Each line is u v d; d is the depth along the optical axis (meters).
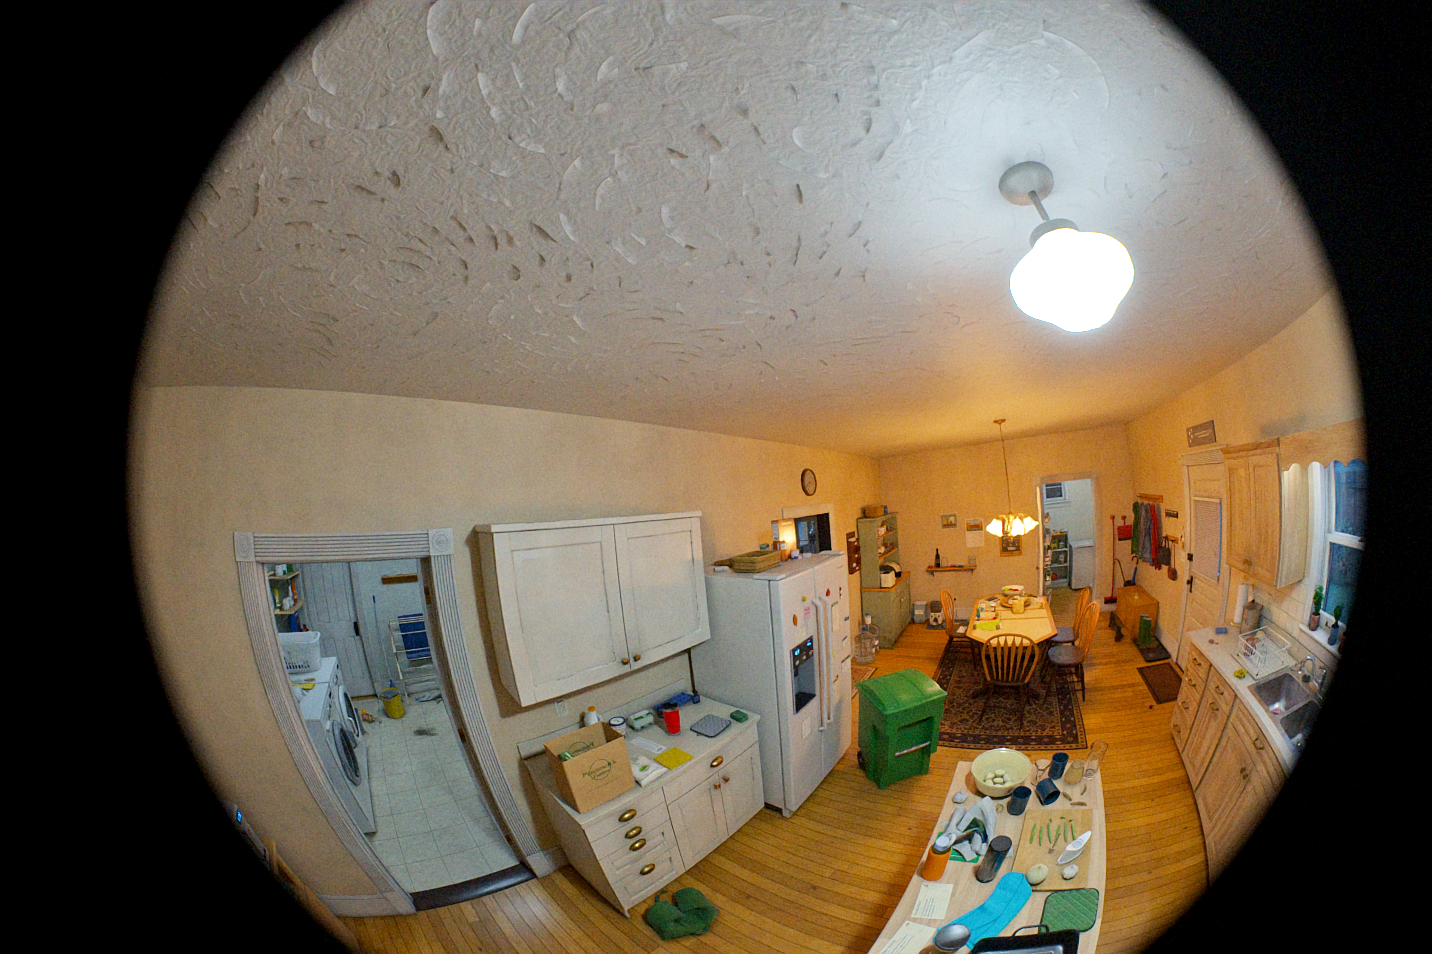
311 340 0.580
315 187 0.199
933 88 0.314
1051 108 0.267
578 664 1.480
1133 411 2.765
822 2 0.195
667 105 0.368
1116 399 2.252
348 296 0.519
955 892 0.518
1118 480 3.694
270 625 0.568
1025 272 0.449
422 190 0.368
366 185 0.281
